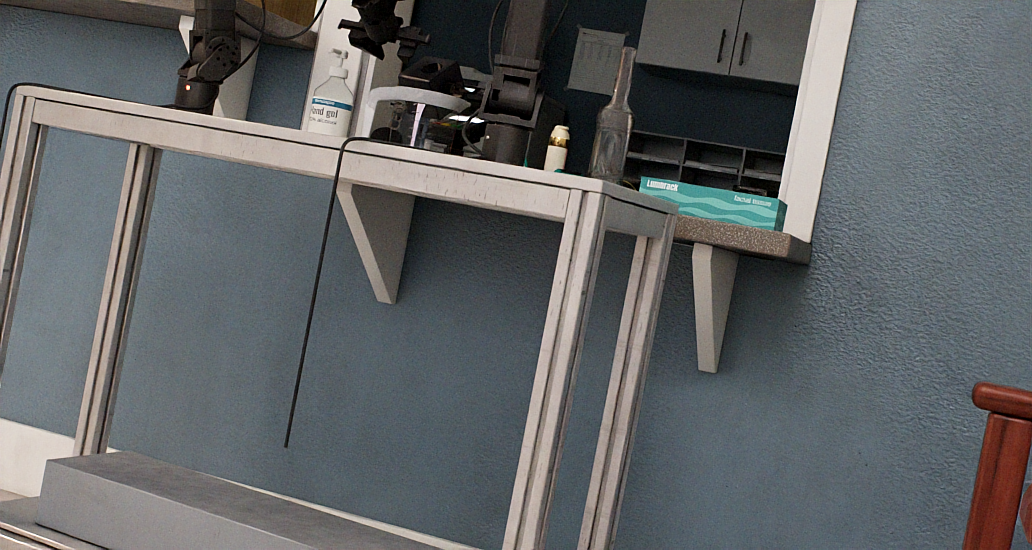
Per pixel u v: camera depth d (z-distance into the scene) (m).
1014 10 2.136
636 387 1.810
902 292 2.169
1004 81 2.135
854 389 2.186
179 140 1.839
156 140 1.856
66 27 2.713
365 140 1.714
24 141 1.960
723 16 5.301
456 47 6.016
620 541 2.297
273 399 2.522
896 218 2.178
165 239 2.614
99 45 2.685
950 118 2.159
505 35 1.834
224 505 1.902
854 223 2.199
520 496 1.579
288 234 2.529
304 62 2.536
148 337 2.616
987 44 2.146
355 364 2.472
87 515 1.935
